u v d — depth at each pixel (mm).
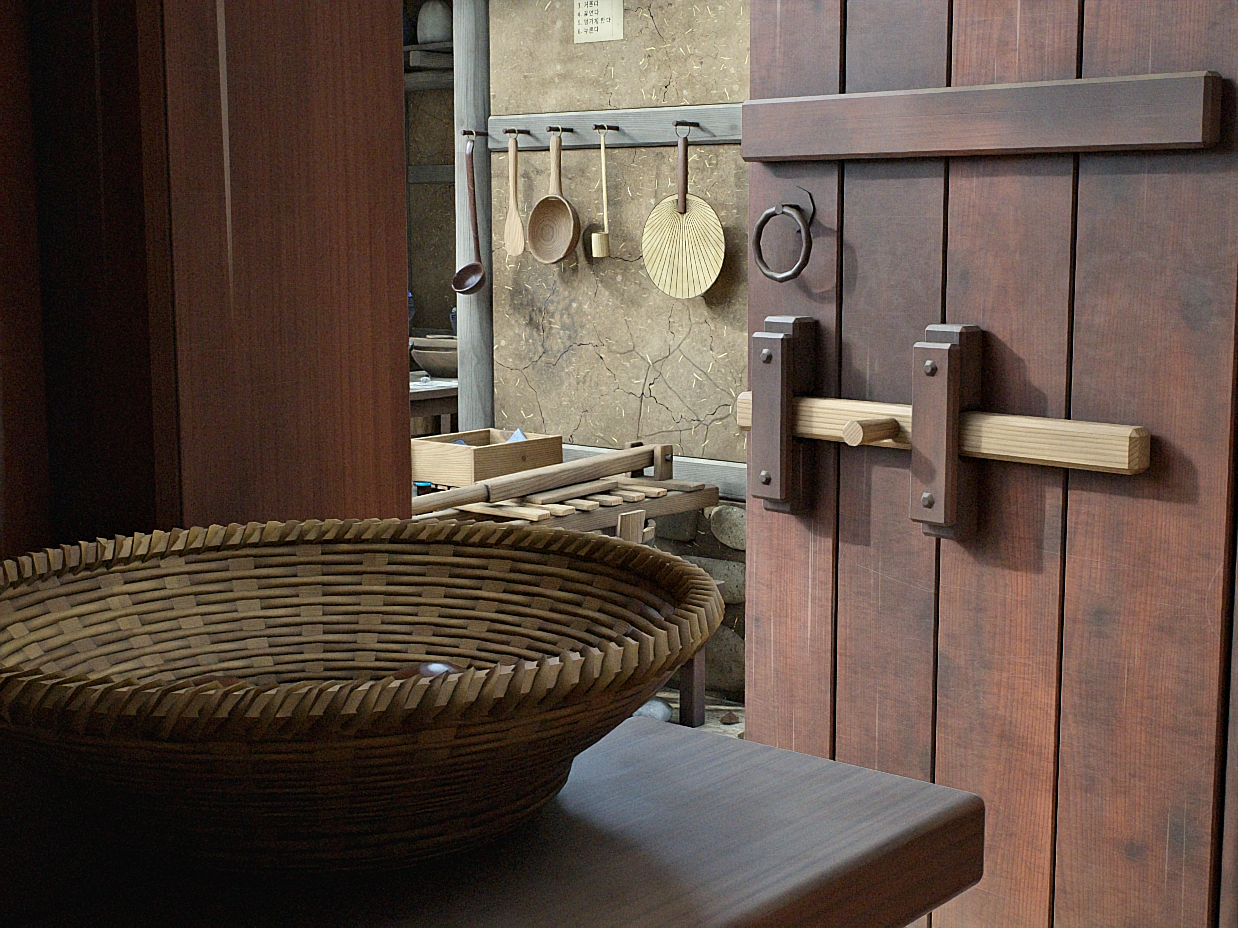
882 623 2291
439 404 6053
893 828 445
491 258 4718
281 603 537
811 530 2358
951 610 2209
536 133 4530
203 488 615
